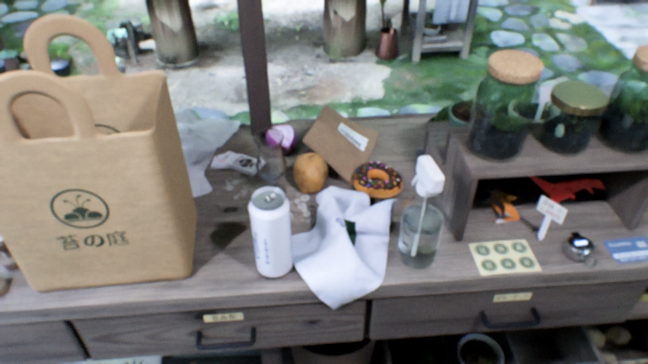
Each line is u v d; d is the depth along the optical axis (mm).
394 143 1220
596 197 1076
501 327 969
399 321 994
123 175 756
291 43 3465
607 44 3398
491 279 925
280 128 1187
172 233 840
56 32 775
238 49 3401
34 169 731
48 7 3920
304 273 916
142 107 873
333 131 1145
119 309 896
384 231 963
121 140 716
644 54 830
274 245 858
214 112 2837
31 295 898
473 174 871
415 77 3105
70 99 666
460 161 935
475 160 898
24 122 870
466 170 906
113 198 781
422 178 834
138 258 872
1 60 2933
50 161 725
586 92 867
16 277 928
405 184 1110
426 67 3202
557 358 1437
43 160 722
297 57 3318
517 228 1011
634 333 1503
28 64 3206
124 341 965
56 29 772
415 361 1341
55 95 660
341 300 915
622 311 1032
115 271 886
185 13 3074
